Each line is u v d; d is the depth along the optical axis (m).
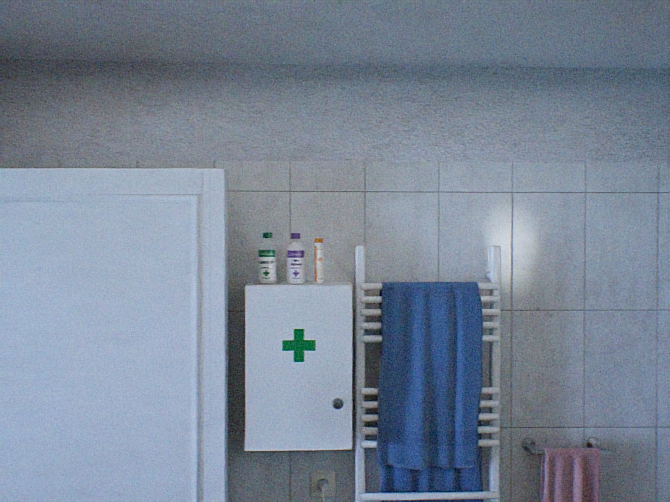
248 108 1.672
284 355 1.519
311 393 1.523
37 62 1.645
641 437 1.738
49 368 1.499
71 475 1.503
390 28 1.393
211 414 1.494
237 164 1.674
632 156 1.722
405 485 1.633
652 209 1.727
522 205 1.711
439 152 1.698
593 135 1.716
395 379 1.587
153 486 1.500
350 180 1.688
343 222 1.690
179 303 1.490
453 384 1.603
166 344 1.493
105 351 1.496
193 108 1.666
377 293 1.698
